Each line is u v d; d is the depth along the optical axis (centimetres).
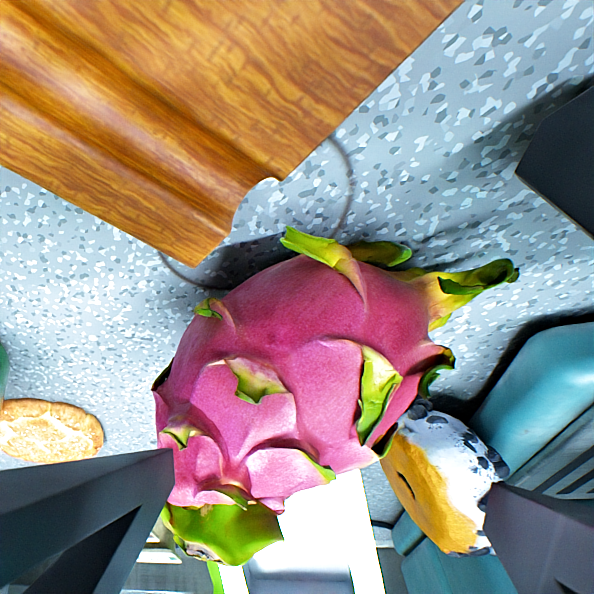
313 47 7.4
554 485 20.5
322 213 13.8
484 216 13.3
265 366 11.1
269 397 10.9
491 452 18.0
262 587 24.0
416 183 12.6
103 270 16.8
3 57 8.6
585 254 14.1
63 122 9.1
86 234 15.4
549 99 10.6
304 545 23.4
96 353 21.5
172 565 53.2
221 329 12.4
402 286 12.5
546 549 5.6
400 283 12.6
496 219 13.4
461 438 18.4
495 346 18.2
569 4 9.1
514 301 16.1
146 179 9.9
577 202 8.9
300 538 23.4
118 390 24.4
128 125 9.6
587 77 10.1
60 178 9.9
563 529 5.3
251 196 13.5
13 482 6.2
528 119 11.0
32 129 9.1
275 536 11.0
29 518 5.3
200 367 12.3
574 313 16.3
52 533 5.7
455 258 14.7
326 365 10.9
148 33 7.5
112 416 27.1
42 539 5.6
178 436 11.9
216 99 8.2
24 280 17.7
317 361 10.9
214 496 11.3
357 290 11.5
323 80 7.8
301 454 10.7
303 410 11.0
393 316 11.6
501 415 18.6
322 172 12.6
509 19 9.4
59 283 17.6
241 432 11.2
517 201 12.8
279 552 24.0
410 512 23.0
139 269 16.5
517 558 6.2
